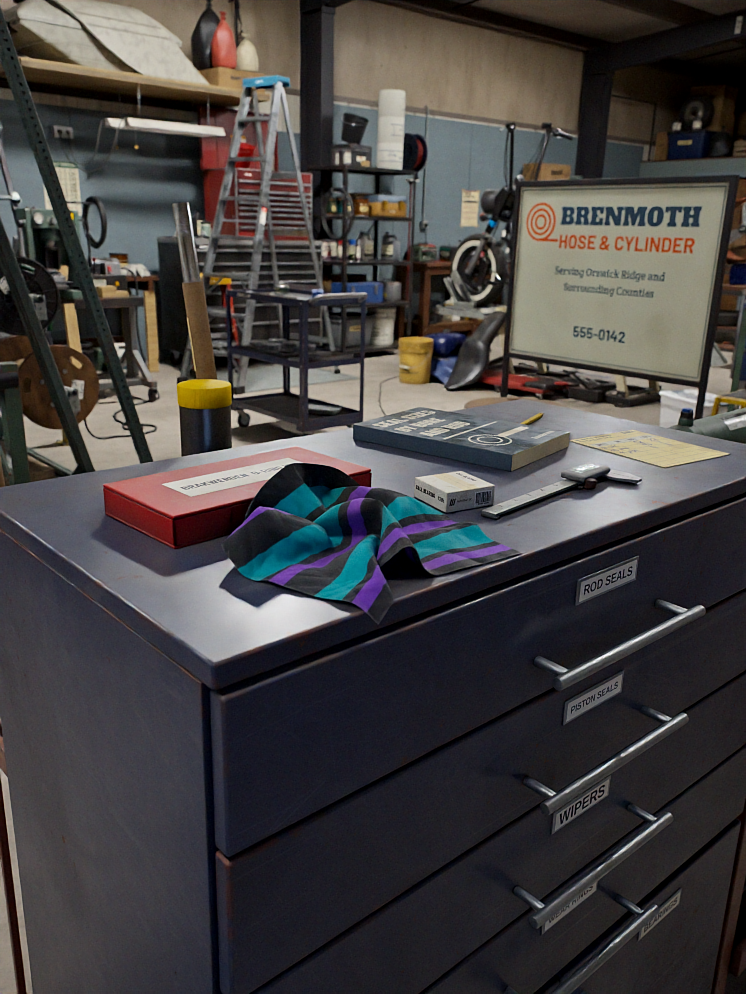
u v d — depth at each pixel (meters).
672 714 0.994
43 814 0.879
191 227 1.240
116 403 6.239
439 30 9.550
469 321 10.165
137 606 0.611
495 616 0.714
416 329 10.301
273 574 0.659
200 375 1.296
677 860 1.115
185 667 0.563
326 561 0.696
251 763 0.571
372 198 8.346
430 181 9.863
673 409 5.854
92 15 6.405
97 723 0.709
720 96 11.991
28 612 0.792
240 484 0.797
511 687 0.757
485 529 0.786
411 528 0.771
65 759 0.791
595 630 0.829
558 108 11.136
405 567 0.693
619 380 6.656
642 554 0.853
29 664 0.820
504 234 7.405
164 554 0.707
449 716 0.706
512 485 0.923
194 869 0.614
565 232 4.555
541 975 0.936
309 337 7.693
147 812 0.662
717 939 1.298
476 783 0.758
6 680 0.890
